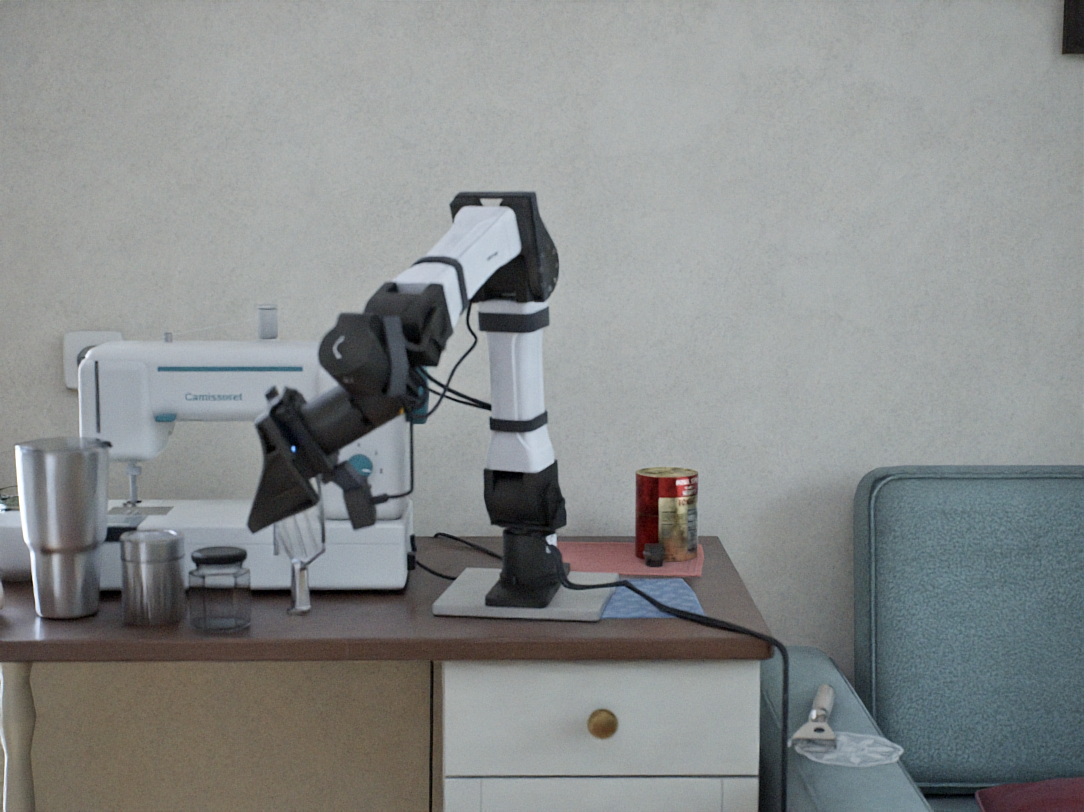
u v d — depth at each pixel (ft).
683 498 7.615
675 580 7.293
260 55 7.956
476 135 8.014
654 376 8.163
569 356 8.146
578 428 8.188
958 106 8.029
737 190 8.062
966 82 8.017
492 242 6.332
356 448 7.032
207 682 8.313
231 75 7.966
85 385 7.016
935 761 7.733
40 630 6.509
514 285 6.587
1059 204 8.091
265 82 7.972
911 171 8.063
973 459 8.233
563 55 7.976
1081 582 7.767
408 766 8.378
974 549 7.760
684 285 8.113
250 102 7.982
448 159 8.026
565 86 7.993
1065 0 7.958
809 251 8.101
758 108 8.017
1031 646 7.750
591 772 6.545
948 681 7.723
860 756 6.564
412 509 8.224
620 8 7.953
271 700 8.328
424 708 8.344
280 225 8.052
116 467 8.180
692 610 6.799
